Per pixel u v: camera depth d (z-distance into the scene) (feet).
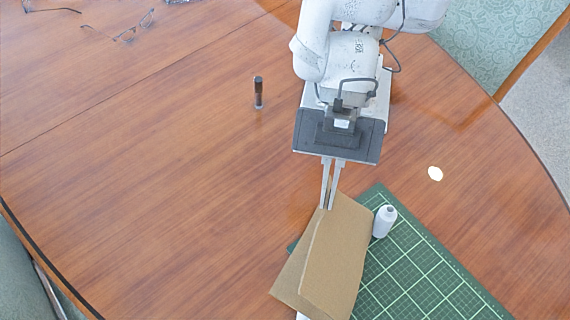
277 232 2.652
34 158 2.865
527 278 2.556
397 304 2.436
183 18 3.657
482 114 3.220
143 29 3.567
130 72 3.307
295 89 3.279
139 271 2.489
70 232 2.598
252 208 2.732
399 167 2.940
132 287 2.438
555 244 2.680
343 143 2.079
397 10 2.445
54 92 3.173
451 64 3.489
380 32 2.697
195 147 2.962
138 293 2.422
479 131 3.133
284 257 2.568
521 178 2.931
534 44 3.590
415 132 3.105
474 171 2.946
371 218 2.525
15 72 3.263
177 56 3.416
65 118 3.050
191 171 2.859
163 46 3.470
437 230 2.700
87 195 2.735
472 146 3.059
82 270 2.478
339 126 1.858
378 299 2.447
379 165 2.942
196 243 2.593
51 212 2.663
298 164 2.921
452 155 3.010
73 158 2.877
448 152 3.023
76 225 2.624
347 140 2.068
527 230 2.724
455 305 2.446
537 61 7.091
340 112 1.891
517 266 2.594
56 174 2.807
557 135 6.278
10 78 3.229
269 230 2.657
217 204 2.737
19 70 3.275
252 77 3.327
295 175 2.874
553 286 2.535
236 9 3.745
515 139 3.107
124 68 3.326
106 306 2.377
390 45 3.579
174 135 3.008
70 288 2.431
